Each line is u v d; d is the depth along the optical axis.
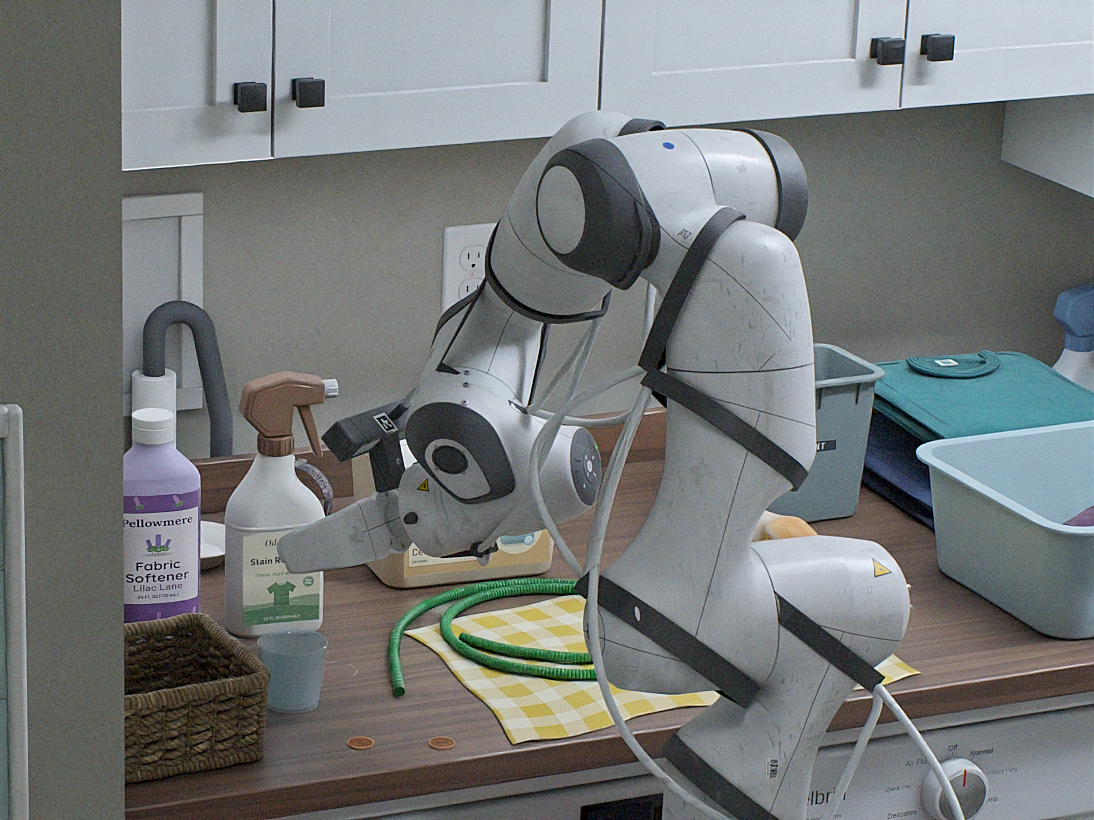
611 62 3.189
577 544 3.381
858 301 3.786
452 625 3.155
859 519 3.466
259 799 2.796
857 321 3.794
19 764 2.247
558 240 2.387
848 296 3.779
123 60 3.009
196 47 3.032
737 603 2.341
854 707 3.002
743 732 2.410
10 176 2.122
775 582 2.358
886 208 3.758
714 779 2.395
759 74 3.256
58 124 2.123
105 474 2.218
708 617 2.334
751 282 2.321
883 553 2.406
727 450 2.334
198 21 3.024
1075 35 3.390
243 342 3.509
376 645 3.109
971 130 3.767
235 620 3.118
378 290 3.549
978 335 3.865
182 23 3.019
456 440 2.706
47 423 2.189
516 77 3.165
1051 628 3.143
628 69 3.199
